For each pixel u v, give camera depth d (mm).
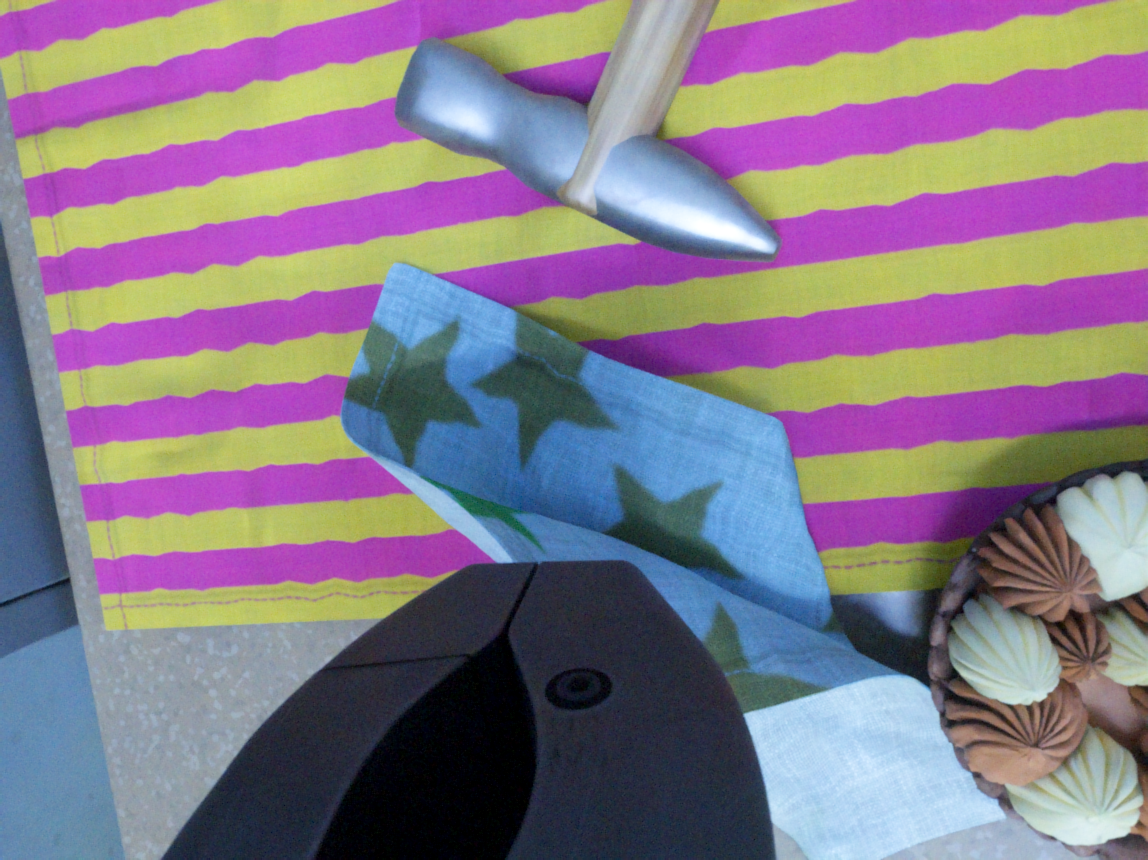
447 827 114
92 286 272
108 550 282
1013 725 188
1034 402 212
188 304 264
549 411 228
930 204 212
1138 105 199
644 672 105
